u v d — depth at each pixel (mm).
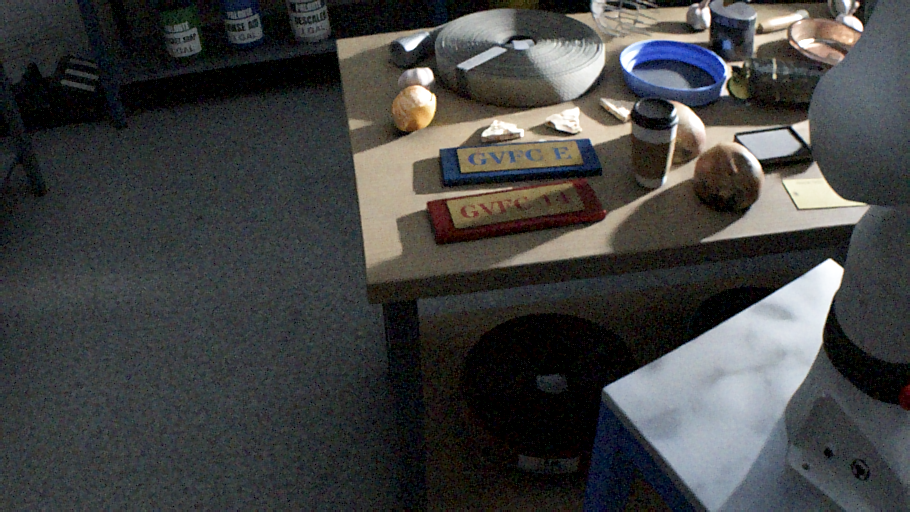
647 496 1340
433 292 1006
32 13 3521
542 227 1000
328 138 2851
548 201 1018
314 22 2990
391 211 1104
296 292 2293
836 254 1831
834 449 596
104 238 2711
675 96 1115
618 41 1320
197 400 2080
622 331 1646
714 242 904
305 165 2756
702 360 774
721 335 789
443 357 1735
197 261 2503
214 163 2898
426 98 1198
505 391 1535
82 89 3324
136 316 2380
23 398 2235
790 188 928
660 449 714
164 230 2664
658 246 924
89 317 2427
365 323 2137
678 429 723
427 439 1587
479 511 1431
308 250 2417
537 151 1105
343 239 2416
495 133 1162
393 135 1244
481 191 1090
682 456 699
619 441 788
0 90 2770
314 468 1835
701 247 911
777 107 1070
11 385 2286
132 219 2755
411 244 1043
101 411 2131
